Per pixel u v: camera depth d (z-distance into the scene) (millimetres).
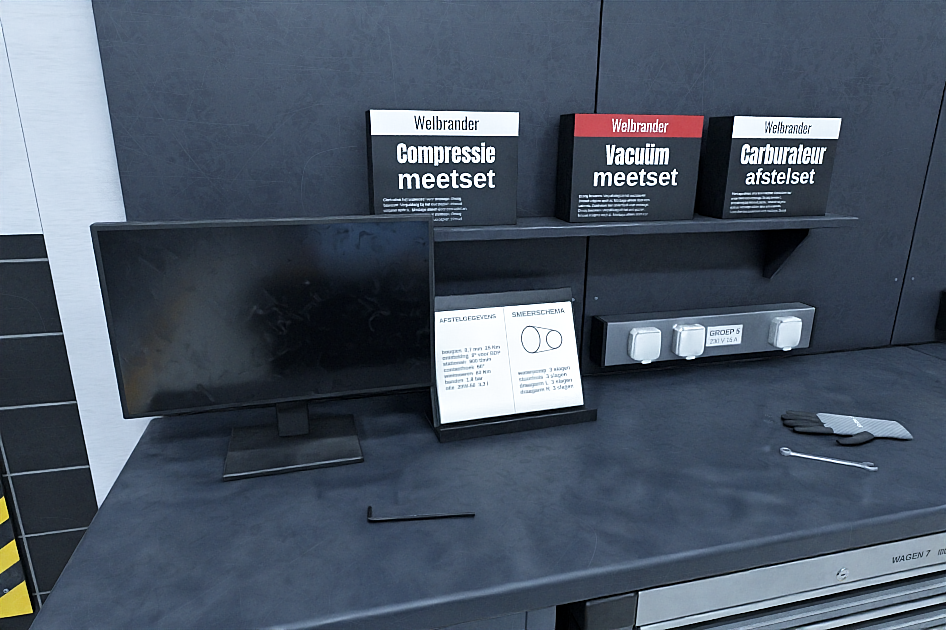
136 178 1144
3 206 1122
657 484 1037
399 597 777
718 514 955
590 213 1274
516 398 1254
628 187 1277
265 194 1209
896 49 1479
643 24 1305
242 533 901
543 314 1293
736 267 1539
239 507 964
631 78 1332
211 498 988
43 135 1106
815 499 997
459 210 1199
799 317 1557
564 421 1246
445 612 780
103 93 1112
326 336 1073
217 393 1046
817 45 1423
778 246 1506
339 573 820
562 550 869
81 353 1226
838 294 1647
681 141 1273
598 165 1249
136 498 987
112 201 1164
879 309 1699
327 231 1024
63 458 1275
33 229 1144
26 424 1238
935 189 1630
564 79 1296
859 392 1424
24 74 1074
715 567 881
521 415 1266
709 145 1370
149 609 755
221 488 1016
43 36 1065
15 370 1204
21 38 1058
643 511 961
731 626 966
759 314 1523
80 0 1064
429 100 1238
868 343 1724
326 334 1072
